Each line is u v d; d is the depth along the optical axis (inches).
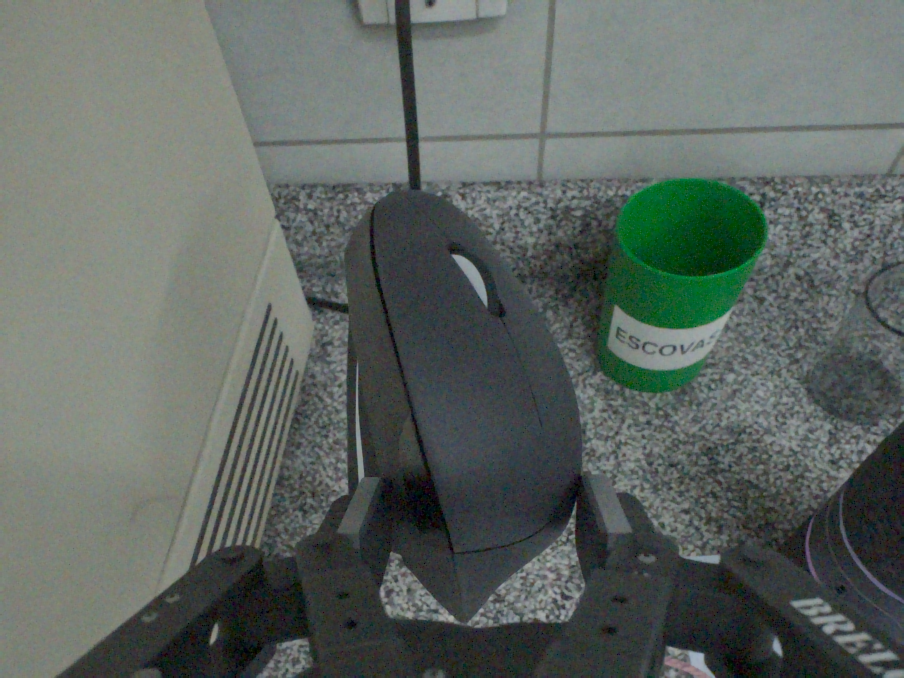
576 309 18.09
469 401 5.61
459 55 14.20
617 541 5.25
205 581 5.09
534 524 6.40
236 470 13.65
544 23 13.41
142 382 10.05
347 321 18.97
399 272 5.87
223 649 5.56
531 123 15.30
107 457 9.33
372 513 6.13
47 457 8.14
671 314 14.01
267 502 15.49
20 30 7.23
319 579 4.61
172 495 11.17
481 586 6.97
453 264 6.08
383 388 6.16
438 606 14.78
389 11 13.28
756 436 15.66
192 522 11.94
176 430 11.15
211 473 12.54
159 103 9.95
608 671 3.37
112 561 9.63
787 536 14.48
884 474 9.41
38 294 7.79
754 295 17.53
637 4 12.88
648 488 15.42
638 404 16.48
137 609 10.37
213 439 12.52
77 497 8.75
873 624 4.06
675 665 13.41
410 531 7.02
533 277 18.80
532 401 5.94
